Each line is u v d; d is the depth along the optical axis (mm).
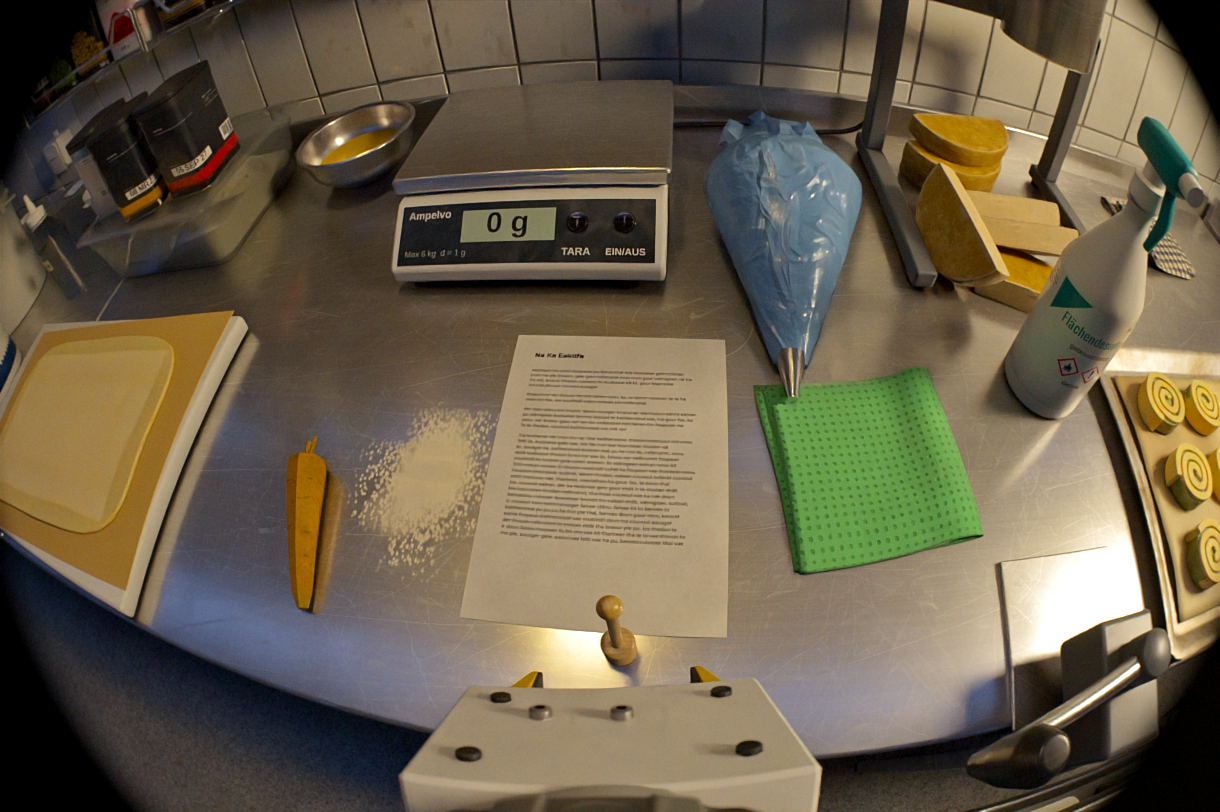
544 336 491
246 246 620
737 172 482
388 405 459
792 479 394
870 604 339
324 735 996
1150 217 256
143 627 333
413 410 454
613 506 396
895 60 510
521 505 400
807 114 675
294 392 473
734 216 483
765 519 383
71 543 351
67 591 1143
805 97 655
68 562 339
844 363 457
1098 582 312
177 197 527
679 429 430
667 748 114
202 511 402
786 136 484
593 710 140
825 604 343
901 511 368
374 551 382
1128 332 312
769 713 129
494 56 676
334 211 639
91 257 692
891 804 849
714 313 497
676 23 625
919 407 410
